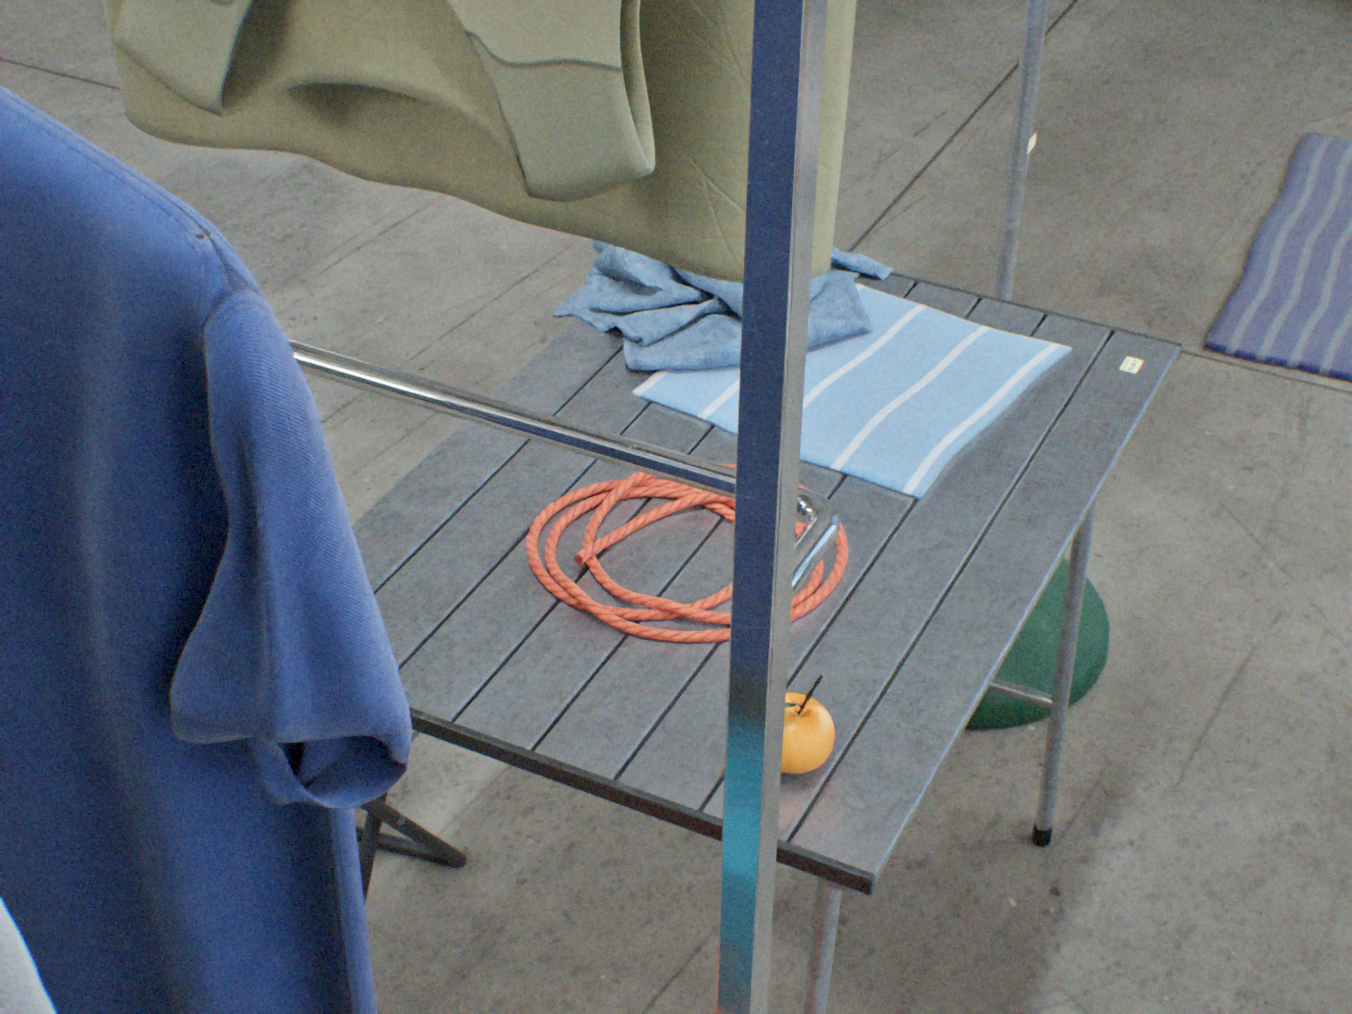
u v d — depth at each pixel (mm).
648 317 1972
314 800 747
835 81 1019
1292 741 2562
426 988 2219
